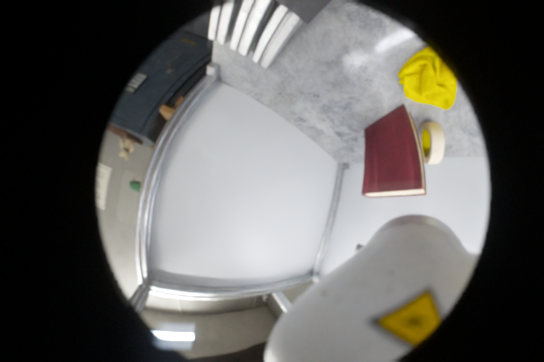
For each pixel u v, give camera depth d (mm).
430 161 142
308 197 429
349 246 405
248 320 904
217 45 93
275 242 345
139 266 78
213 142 221
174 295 119
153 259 119
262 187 313
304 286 986
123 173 306
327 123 313
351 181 497
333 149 450
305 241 432
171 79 233
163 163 143
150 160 113
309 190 430
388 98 149
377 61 90
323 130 353
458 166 124
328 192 511
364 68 115
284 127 347
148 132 243
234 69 165
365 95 173
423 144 172
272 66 160
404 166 142
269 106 297
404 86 96
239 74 181
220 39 70
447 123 92
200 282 191
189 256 184
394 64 78
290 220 380
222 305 876
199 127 193
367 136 257
